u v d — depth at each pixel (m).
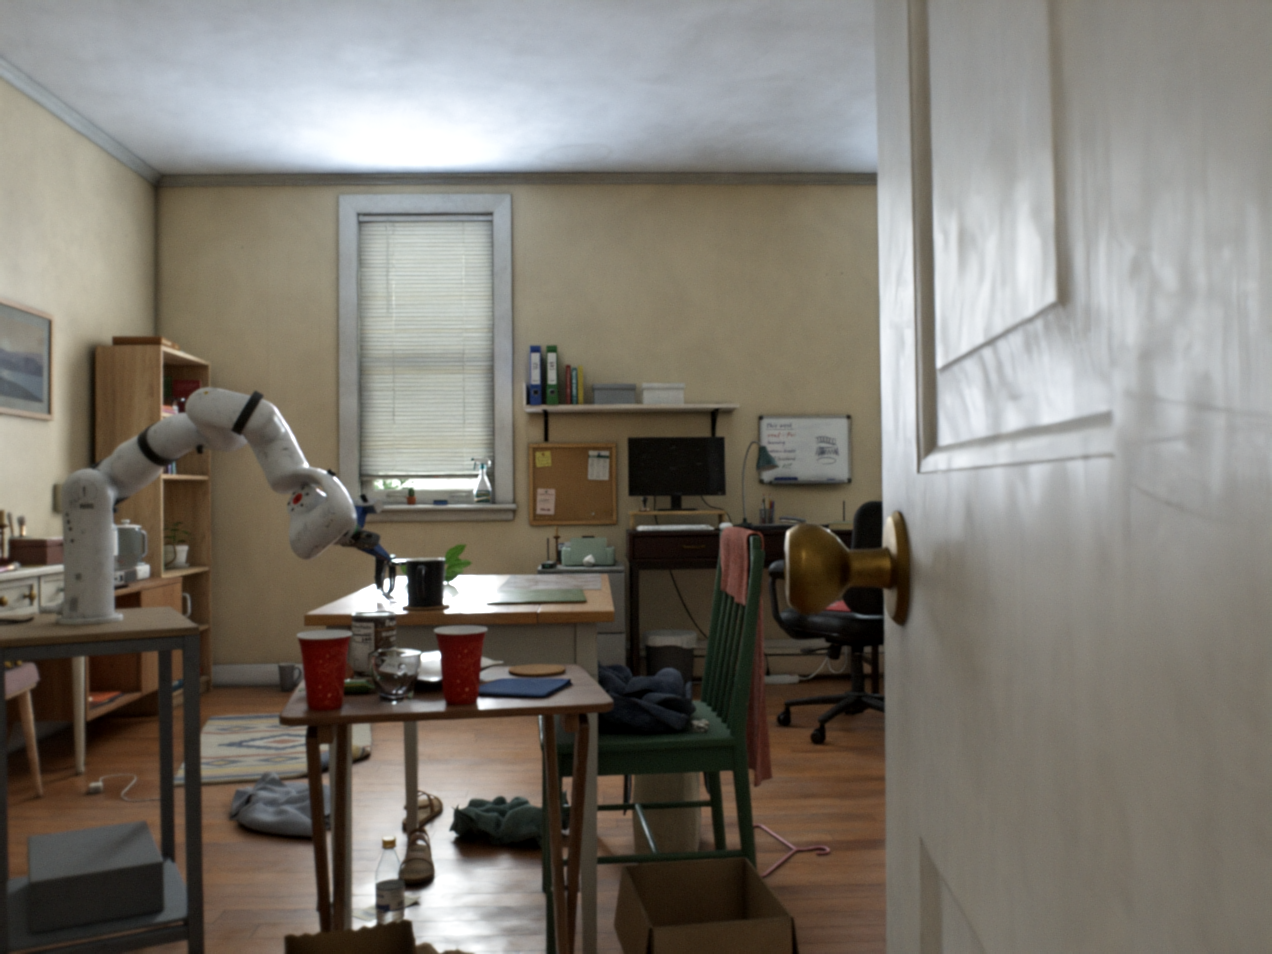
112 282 4.925
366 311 5.485
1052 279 0.326
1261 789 0.197
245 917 2.412
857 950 2.214
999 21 0.381
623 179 5.504
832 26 3.751
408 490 5.420
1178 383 0.233
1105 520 0.280
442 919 2.403
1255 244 0.198
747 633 2.247
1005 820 0.382
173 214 5.433
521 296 5.489
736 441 5.518
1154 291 0.245
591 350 5.498
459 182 5.476
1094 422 0.302
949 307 0.476
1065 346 0.326
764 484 5.520
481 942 2.276
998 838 0.392
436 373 5.493
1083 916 0.297
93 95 4.289
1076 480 0.303
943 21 0.476
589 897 2.147
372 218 5.478
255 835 3.006
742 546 2.388
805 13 3.646
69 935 1.950
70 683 3.753
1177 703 0.235
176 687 4.859
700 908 2.102
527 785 3.520
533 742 4.133
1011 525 0.372
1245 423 0.203
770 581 4.285
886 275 0.646
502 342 5.464
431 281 5.499
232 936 2.306
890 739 0.649
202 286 5.433
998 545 0.390
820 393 5.536
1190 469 0.228
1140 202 0.253
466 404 5.496
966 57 0.434
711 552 4.977
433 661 1.720
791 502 5.523
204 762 3.805
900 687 0.611
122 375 4.692
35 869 2.019
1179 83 0.229
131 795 3.409
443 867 2.743
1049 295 0.330
